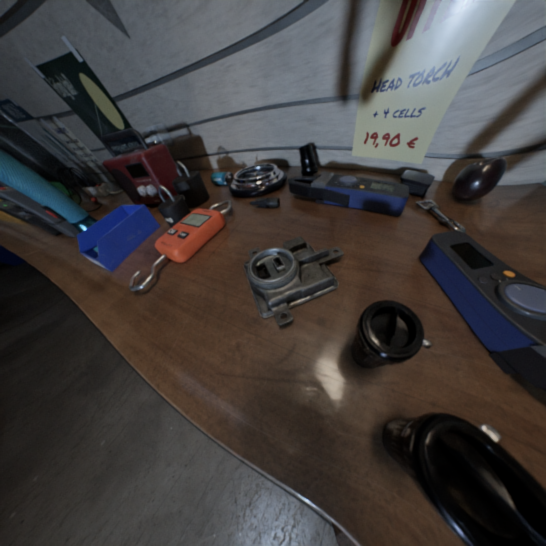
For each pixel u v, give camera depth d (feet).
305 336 0.575
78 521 2.294
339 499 0.324
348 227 0.876
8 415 3.343
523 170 0.903
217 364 0.556
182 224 0.969
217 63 1.085
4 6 1.576
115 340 0.662
